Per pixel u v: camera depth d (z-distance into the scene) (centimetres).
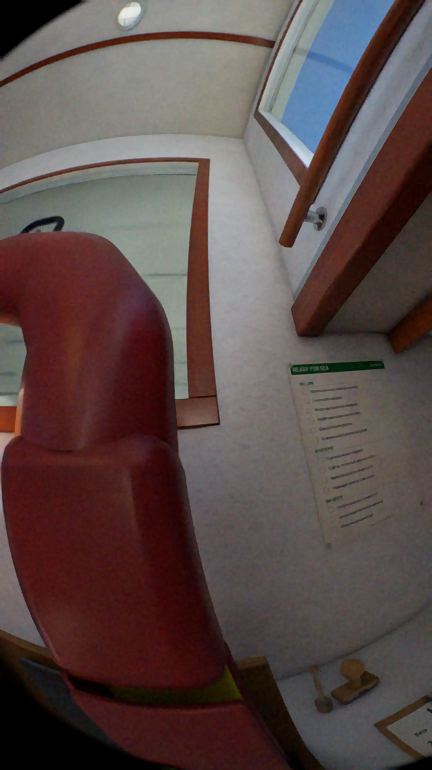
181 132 77.8
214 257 45.9
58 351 7.7
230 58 46.4
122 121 60.7
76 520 5.4
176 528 7.1
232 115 75.8
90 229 81.6
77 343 8.1
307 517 30.7
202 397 33.2
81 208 70.2
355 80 13.8
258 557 26.5
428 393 47.7
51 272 9.1
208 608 6.5
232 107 71.6
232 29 31.1
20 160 46.1
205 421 31.9
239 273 45.8
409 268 31.9
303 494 32.0
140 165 58.8
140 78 43.3
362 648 21.2
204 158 66.4
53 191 56.1
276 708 5.7
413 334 43.3
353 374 43.2
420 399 46.2
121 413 8.1
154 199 81.2
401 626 23.9
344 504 32.7
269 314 43.5
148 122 66.8
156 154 62.9
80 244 10.7
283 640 20.9
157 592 5.3
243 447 32.6
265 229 54.8
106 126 59.2
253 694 6.4
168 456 8.4
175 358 212.4
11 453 5.4
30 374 7.2
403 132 15.1
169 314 155.7
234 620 21.2
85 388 7.6
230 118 77.1
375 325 47.0
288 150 41.5
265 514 29.4
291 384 38.7
